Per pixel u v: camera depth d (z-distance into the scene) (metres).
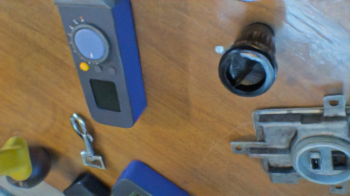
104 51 0.297
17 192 0.539
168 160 0.425
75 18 0.290
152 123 0.393
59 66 0.387
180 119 0.374
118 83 0.320
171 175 0.442
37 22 0.358
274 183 0.386
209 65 0.318
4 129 0.513
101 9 0.275
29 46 0.384
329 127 0.288
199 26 0.296
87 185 0.494
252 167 0.382
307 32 0.268
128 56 0.314
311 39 0.270
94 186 0.501
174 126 0.384
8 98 0.460
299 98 0.307
